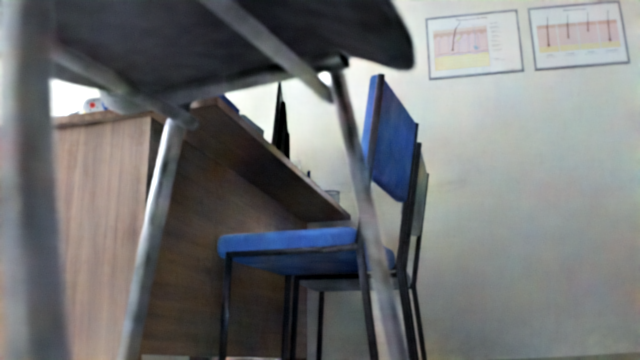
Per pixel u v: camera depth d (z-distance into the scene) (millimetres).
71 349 1667
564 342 2743
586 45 3018
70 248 1738
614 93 2938
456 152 3065
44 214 301
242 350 2264
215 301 2086
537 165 2954
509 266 2882
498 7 3182
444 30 3217
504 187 2970
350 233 1753
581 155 2913
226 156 2132
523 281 2850
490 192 2981
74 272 1718
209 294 2047
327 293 3061
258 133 1981
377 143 1824
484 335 2838
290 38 744
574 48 3029
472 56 3149
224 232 2196
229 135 1934
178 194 1898
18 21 321
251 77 816
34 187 300
